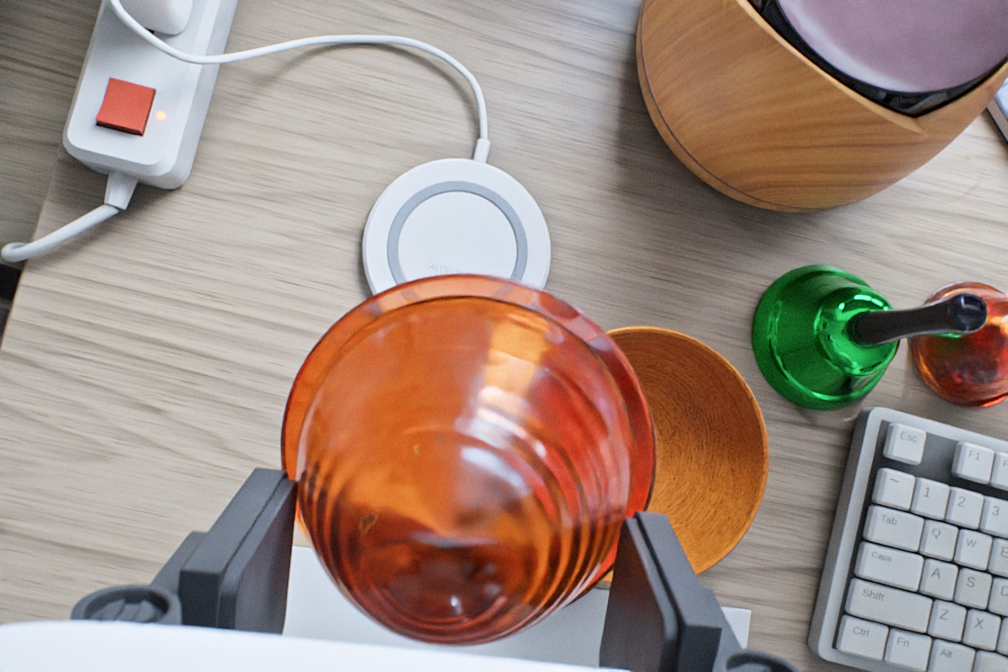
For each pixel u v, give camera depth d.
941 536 0.435
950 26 0.351
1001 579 0.438
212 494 0.424
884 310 0.399
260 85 0.443
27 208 0.684
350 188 0.444
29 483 0.415
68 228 0.412
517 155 0.456
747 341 0.462
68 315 0.423
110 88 0.401
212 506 0.424
